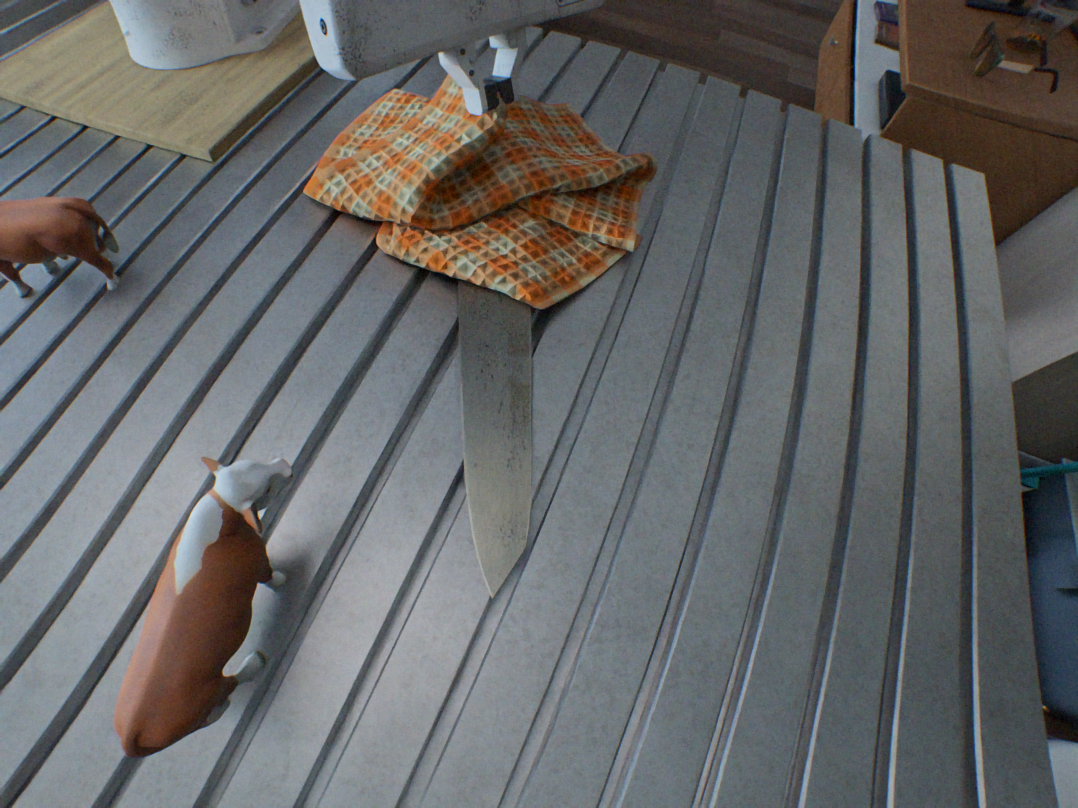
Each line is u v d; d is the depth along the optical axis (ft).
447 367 1.048
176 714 0.572
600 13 6.237
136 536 0.867
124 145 1.357
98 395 0.992
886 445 0.992
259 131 1.415
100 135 1.379
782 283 1.175
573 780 0.724
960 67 2.964
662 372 1.099
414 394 1.017
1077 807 1.441
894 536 0.905
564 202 1.176
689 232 1.234
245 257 1.200
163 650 0.586
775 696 0.780
